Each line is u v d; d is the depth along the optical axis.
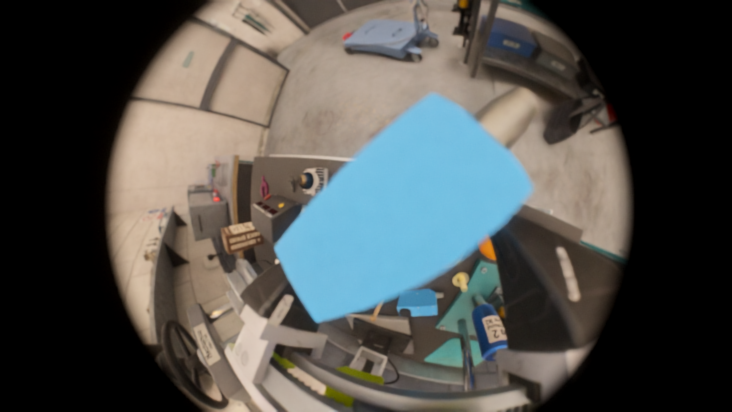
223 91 0.772
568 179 0.389
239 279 0.119
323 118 1.228
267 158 0.418
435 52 0.683
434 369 0.236
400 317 0.274
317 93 1.229
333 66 1.102
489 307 0.139
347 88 1.078
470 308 0.198
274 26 0.810
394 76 0.888
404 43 0.628
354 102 1.072
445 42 0.606
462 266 0.215
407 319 0.261
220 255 0.515
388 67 0.887
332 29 1.012
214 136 0.954
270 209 0.303
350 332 0.366
